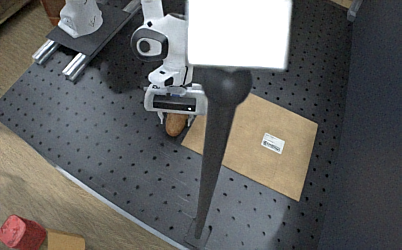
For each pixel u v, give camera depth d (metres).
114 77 0.943
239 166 0.777
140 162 0.777
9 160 1.527
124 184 0.739
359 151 0.646
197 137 0.823
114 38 1.053
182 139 0.835
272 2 0.088
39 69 0.959
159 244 1.332
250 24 0.091
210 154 0.188
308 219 0.700
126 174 0.755
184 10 1.161
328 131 0.855
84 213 1.393
